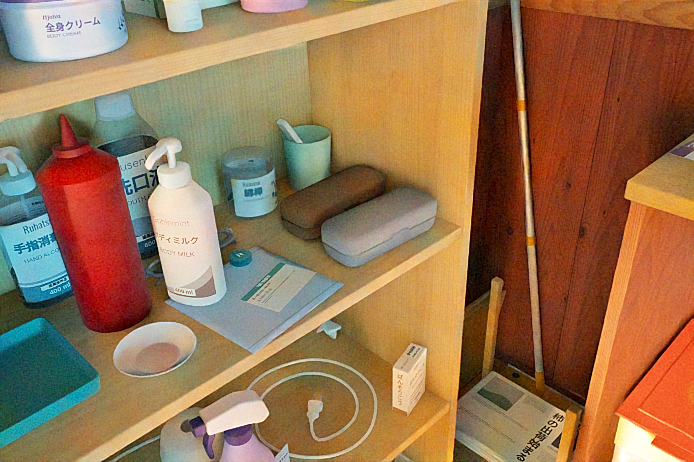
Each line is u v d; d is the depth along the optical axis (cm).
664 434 94.0
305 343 116.5
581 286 142.5
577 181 133.0
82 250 62.7
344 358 112.6
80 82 42.6
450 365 98.6
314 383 107.5
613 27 115.2
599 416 99.2
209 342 66.4
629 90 117.4
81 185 59.3
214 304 71.8
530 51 129.5
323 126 99.3
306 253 80.8
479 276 165.1
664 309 104.2
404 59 81.3
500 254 157.1
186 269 68.7
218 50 49.1
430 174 85.8
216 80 85.9
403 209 80.5
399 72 82.8
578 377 153.5
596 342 145.4
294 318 69.0
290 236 84.6
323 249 81.5
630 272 83.5
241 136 92.2
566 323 149.8
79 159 60.0
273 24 53.5
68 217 60.7
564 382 157.6
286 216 83.4
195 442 87.0
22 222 72.3
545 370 160.8
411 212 80.0
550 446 133.8
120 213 63.6
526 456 131.8
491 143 145.6
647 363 109.6
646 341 103.3
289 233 85.3
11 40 45.2
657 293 97.2
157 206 65.6
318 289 73.5
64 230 61.7
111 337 67.7
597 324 143.3
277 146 97.8
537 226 145.3
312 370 110.2
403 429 98.0
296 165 93.1
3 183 65.9
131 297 67.6
